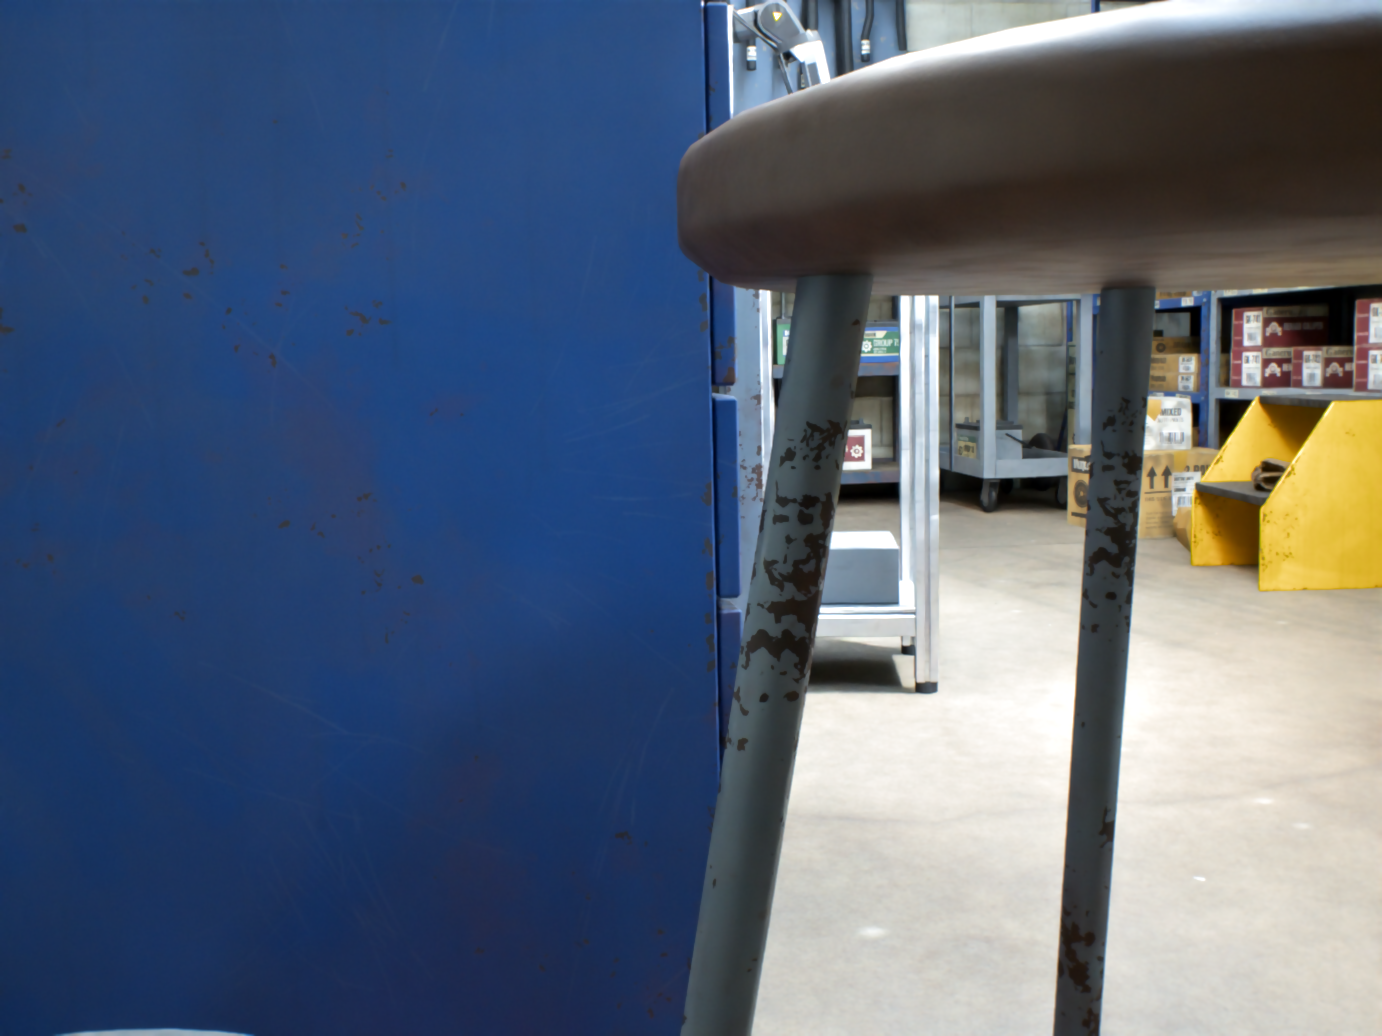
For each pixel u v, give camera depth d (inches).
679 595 32.03
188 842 31.08
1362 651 102.88
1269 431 143.44
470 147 30.25
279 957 31.66
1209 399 172.95
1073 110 9.92
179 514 30.22
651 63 30.60
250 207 29.73
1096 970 23.79
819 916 56.55
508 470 31.15
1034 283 18.25
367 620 31.06
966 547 162.54
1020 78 10.16
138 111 29.21
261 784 31.15
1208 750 78.55
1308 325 164.62
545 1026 32.74
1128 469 21.20
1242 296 172.00
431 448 30.85
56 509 29.84
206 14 29.19
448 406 30.80
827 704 90.88
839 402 15.44
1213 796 70.49
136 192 29.37
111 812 30.73
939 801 70.70
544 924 32.45
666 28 30.56
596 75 30.46
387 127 29.95
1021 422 229.38
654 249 31.08
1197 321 210.32
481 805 31.91
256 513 30.45
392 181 30.09
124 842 30.86
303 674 30.99
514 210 30.54
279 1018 31.80
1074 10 222.96
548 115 30.41
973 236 11.01
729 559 32.50
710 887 16.23
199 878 31.22
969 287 18.96
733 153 12.82
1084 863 23.20
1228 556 144.80
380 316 30.37
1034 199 10.37
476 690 31.60
